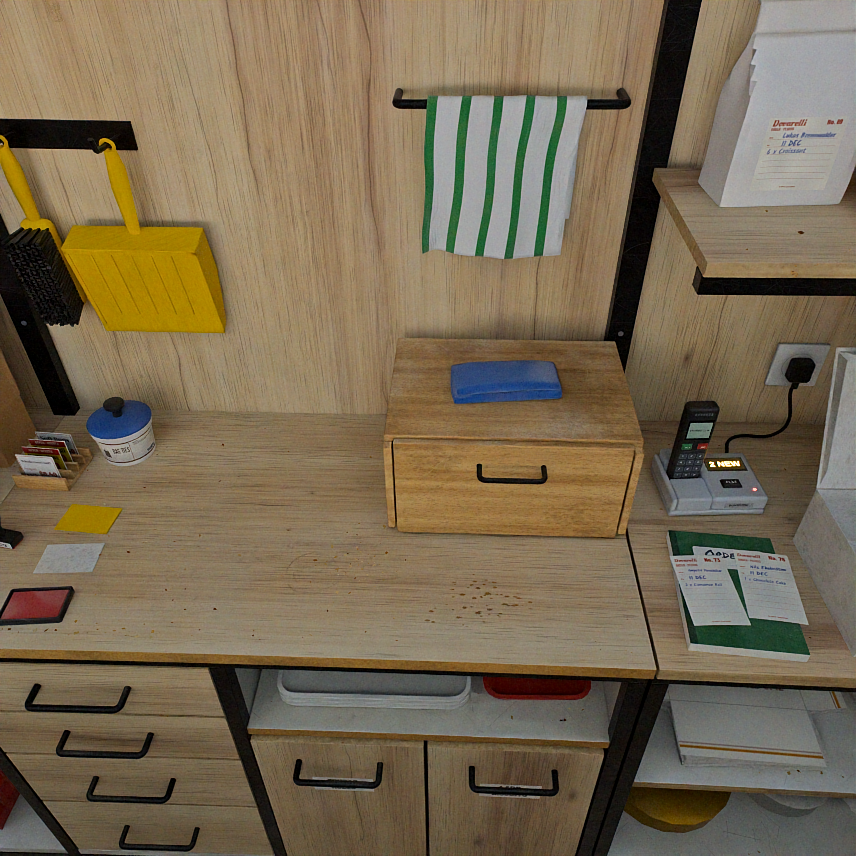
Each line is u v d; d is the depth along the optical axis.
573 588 1.022
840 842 1.416
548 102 0.921
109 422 1.198
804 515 1.054
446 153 0.965
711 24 0.915
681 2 0.879
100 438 1.180
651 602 1.003
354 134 1.018
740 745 1.164
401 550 1.079
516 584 1.028
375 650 0.946
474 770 1.129
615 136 1.005
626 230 1.066
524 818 1.243
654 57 0.936
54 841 1.428
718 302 1.161
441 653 0.942
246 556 1.073
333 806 1.247
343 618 0.985
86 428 1.313
